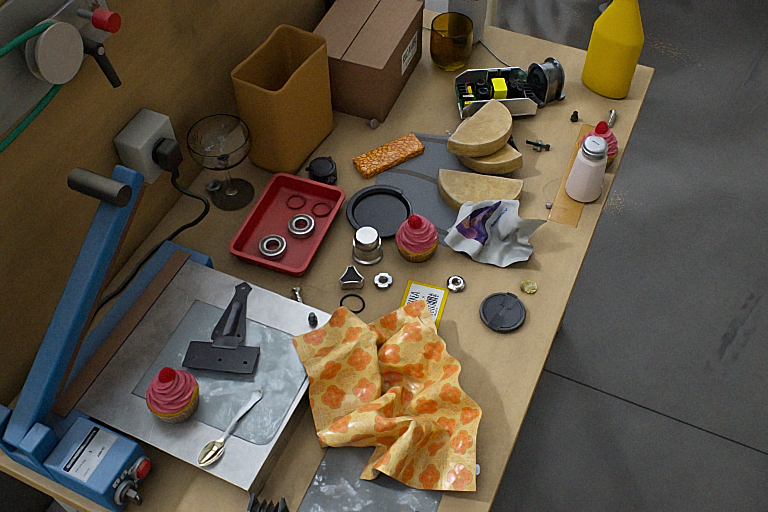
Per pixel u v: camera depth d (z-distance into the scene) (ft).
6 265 3.061
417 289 3.698
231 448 3.045
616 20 4.174
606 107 4.482
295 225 3.929
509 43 4.863
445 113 4.470
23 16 2.704
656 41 9.352
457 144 4.008
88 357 3.318
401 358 3.268
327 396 3.252
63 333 2.959
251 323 3.404
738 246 7.395
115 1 3.138
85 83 3.134
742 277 7.169
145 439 3.074
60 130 3.090
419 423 3.011
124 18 3.222
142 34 3.363
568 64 4.727
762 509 5.838
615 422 6.293
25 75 2.802
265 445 3.051
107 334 3.389
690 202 7.749
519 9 9.794
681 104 8.649
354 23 4.366
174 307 3.464
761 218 7.606
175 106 3.773
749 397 6.414
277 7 4.379
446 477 3.045
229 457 3.023
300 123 4.015
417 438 2.988
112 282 3.757
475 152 4.019
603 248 7.404
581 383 6.516
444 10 9.804
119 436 2.997
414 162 4.228
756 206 7.703
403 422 2.982
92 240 3.000
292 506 3.064
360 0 4.502
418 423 2.997
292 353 3.306
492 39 4.891
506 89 4.314
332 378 3.238
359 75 4.208
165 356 3.306
